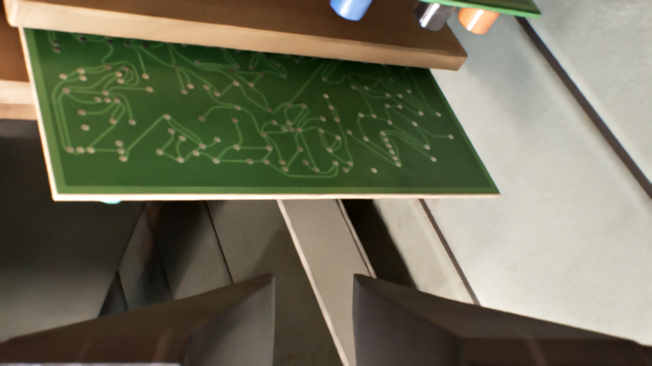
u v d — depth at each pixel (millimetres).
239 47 241
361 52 262
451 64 282
